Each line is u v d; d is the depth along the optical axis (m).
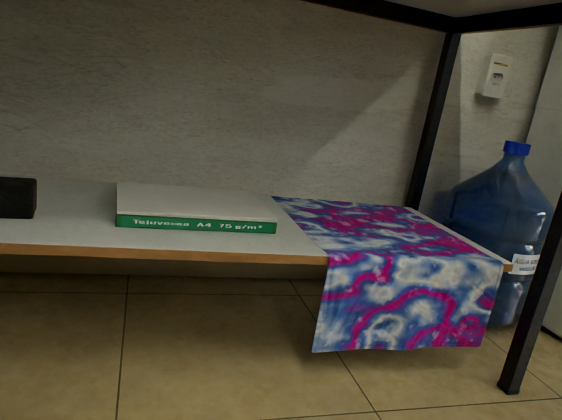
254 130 1.177
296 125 1.204
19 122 1.023
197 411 0.756
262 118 1.173
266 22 1.104
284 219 0.995
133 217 0.791
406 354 1.032
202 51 1.084
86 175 1.097
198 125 1.134
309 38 1.144
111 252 0.705
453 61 1.215
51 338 0.883
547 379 1.025
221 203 0.925
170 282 1.192
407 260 0.864
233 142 1.171
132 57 1.046
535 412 0.900
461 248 0.992
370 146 1.282
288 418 0.774
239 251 0.769
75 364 0.821
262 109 1.166
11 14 0.958
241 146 1.180
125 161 1.112
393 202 1.359
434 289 0.900
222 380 0.842
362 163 1.291
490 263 0.925
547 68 1.299
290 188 1.254
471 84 1.310
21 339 0.866
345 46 1.175
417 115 1.293
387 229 1.046
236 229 0.858
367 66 1.208
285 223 0.967
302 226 0.963
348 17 1.155
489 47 1.290
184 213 0.822
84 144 1.075
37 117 1.030
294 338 1.022
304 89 1.180
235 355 0.924
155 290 1.137
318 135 1.229
